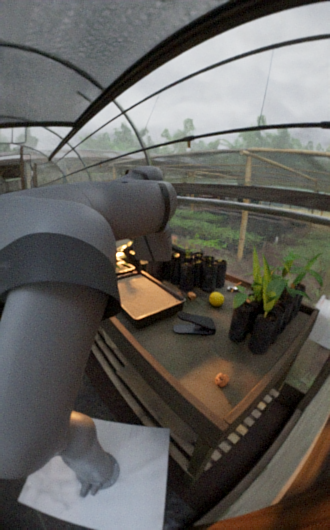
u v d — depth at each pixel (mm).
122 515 265
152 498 317
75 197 189
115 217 244
